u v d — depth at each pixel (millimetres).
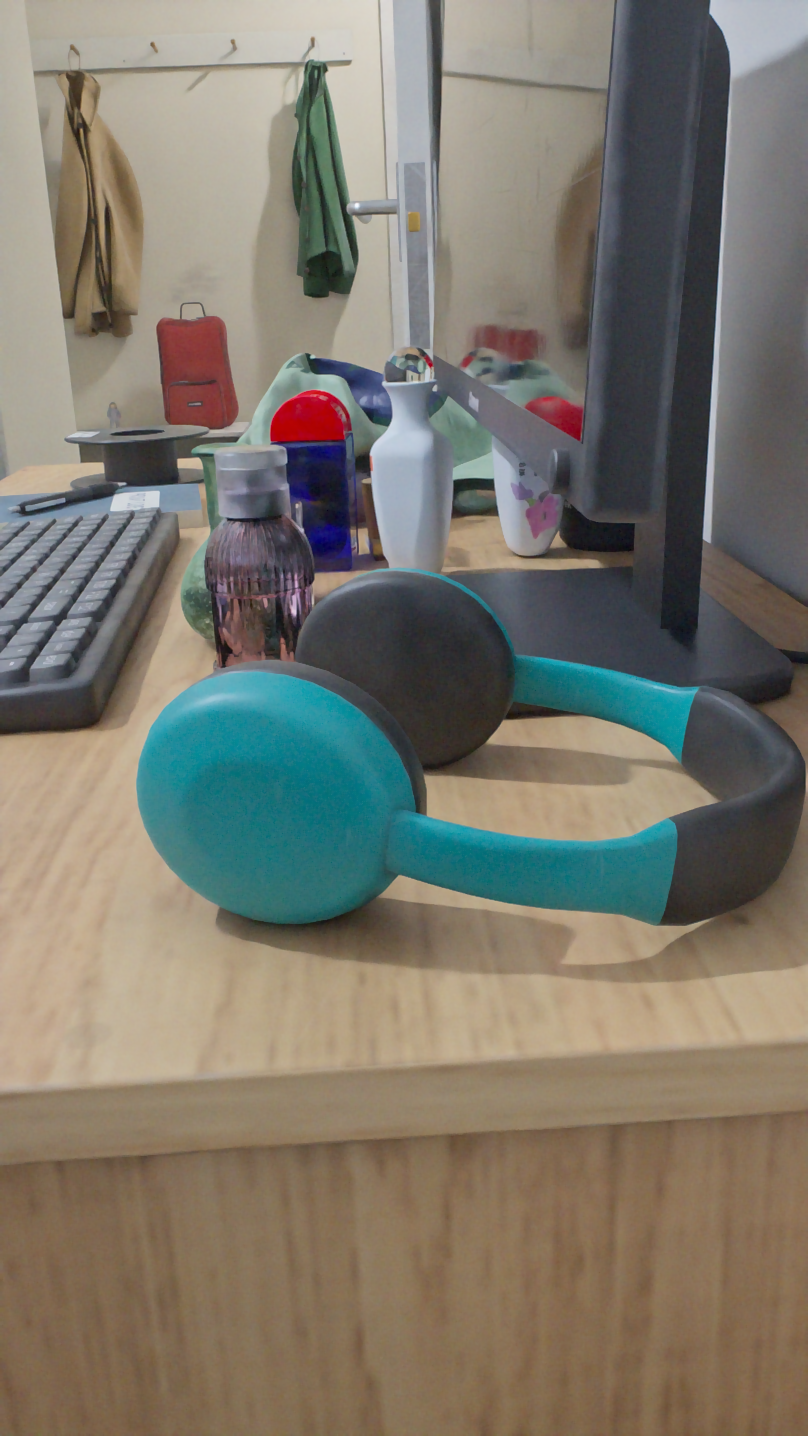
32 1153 290
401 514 734
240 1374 328
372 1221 314
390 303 4517
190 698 335
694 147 303
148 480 1196
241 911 346
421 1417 336
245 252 4436
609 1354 332
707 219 533
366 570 798
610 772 453
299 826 327
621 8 294
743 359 800
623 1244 320
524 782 447
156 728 338
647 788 437
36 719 519
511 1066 289
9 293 2627
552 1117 295
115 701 557
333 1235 315
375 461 729
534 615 624
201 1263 315
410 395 717
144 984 325
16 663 533
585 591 669
